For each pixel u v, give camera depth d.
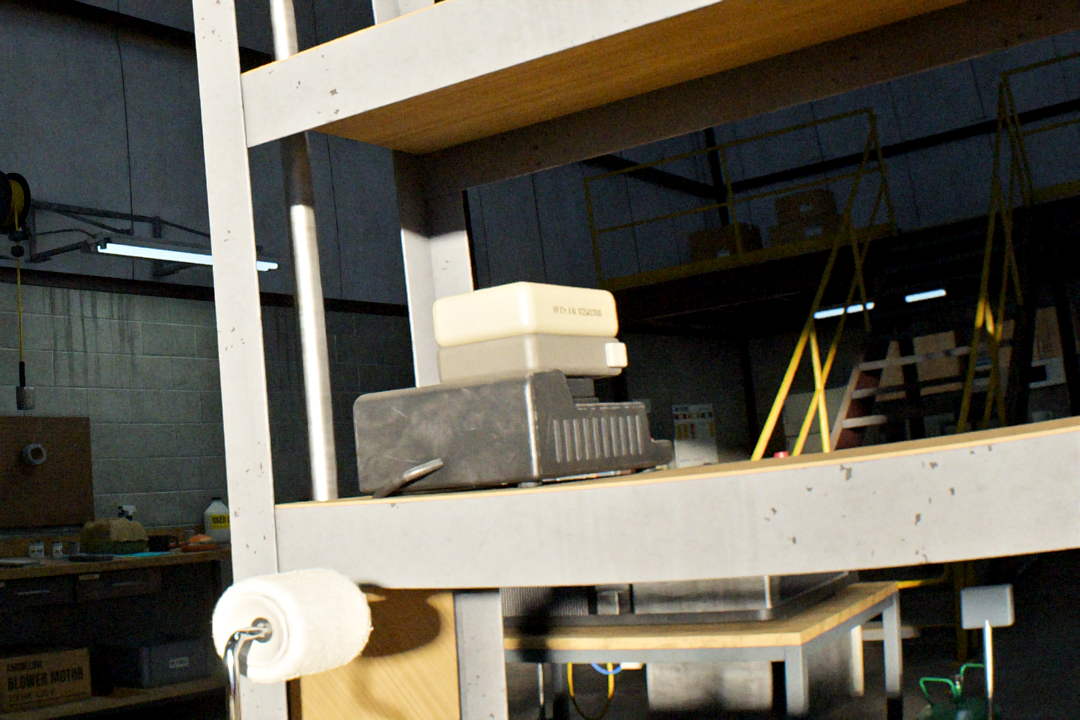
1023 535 0.429
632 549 0.568
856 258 7.460
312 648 0.517
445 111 0.874
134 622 6.335
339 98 0.755
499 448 0.681
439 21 0.707
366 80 0.742
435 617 0.850
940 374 10.376
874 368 6.893
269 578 0.539
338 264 8.418
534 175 10.541
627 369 10.501
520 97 0.848
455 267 0.951
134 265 7.202
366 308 8.234
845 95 11.975
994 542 0.438
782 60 0.771
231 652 0.514
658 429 10.648
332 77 0.762
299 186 0.916
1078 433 0.420
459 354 0.774
